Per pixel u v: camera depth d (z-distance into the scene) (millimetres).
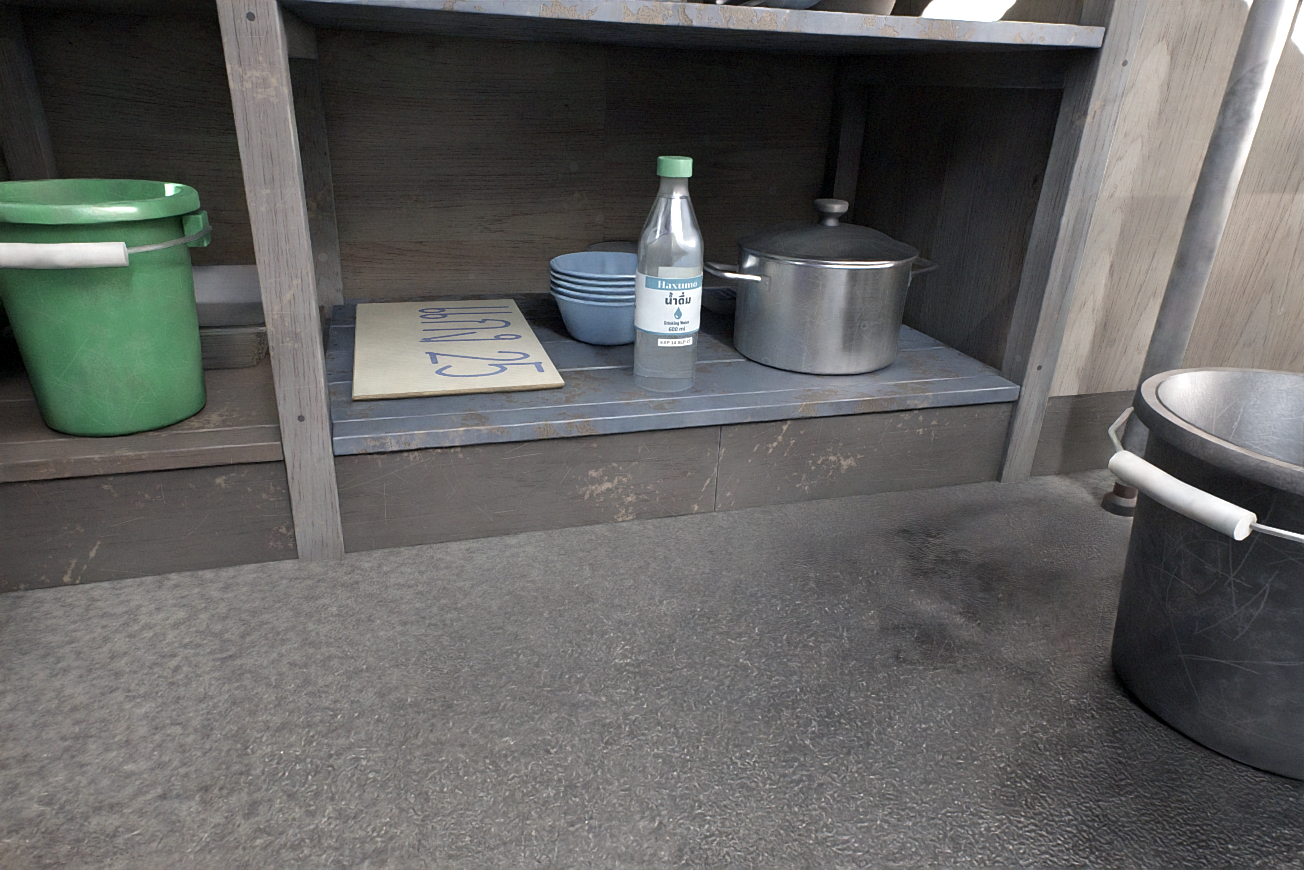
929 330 1139
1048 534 861
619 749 562
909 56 1067
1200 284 809
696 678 631
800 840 501
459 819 506
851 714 602
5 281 647
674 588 742
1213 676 565
